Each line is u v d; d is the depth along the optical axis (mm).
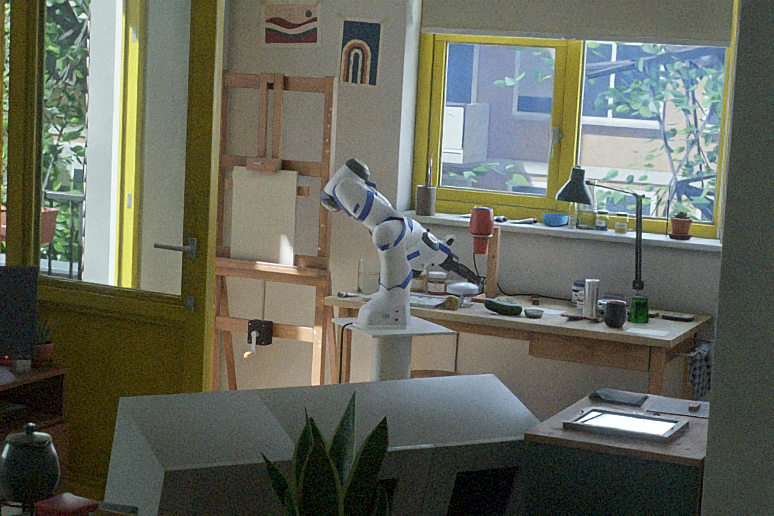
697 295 6532
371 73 7024
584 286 6296
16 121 5873
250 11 7237
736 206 3974
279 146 6854
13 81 5862
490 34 6864
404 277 5934
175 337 5668
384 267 5933
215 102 5509
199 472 4011
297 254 6879
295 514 2652
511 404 4633
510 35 6828
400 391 4571
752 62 3923
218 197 7026
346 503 2692
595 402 4706
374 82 7022
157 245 5552
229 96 7324
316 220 7205
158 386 5722
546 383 6835
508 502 4560
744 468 4030
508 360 6895
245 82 6920
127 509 3461
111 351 5807
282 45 7188
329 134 6776
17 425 5548
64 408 5719
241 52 7277
